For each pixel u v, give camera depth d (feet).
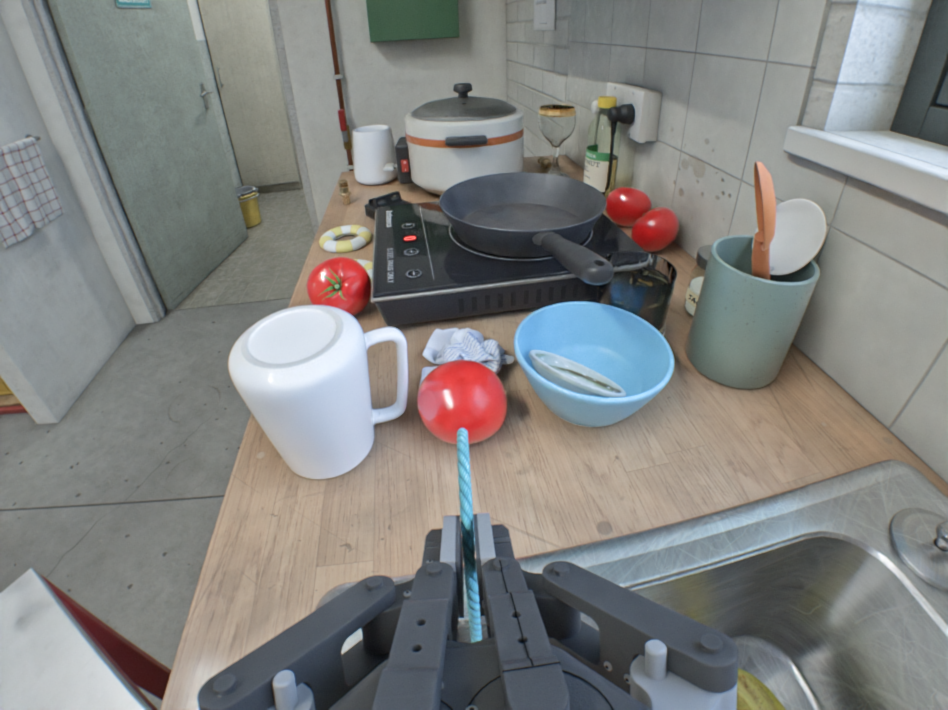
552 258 1.854
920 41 1.234
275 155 12.095
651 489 1.110
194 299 7.588
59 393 5.087
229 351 6.310
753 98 1.639
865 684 0.888
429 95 5.969
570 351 1.549
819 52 1.324
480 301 1.741
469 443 1.212
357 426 1.140
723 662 0.273
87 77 5.353
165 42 6.868
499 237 1.765
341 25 5.331
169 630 3.085
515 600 0.350
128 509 4.022
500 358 1.471
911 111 1.307
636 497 1.093
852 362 1.321
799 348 1.553
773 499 1.036
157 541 3.748
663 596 0.940
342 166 6.270
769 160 1.607
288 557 0.973
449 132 2.700
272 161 12.164
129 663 1.490
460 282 1.707
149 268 6.852
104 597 3.262
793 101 1.444
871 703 0.866
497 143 2.788
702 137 2.009
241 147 11.807
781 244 1.386
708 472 1.140
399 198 2.833
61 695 0.935
